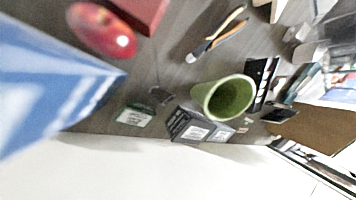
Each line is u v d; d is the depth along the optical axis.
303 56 0.293
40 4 0.109
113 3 0.106
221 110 0.198
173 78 0.207
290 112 0.365
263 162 0.412
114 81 0.129
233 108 0.191
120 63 0.161
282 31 0.250
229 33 0.185
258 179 0.278
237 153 0.400
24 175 0.111
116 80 0.134
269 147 0.665
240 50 0.233
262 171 0.332
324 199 0.303
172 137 0.176
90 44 0.100
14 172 0.110
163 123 0.257
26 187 0.103
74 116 0.099
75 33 0.094
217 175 0.230
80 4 0.085
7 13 0.105
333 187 0.439
